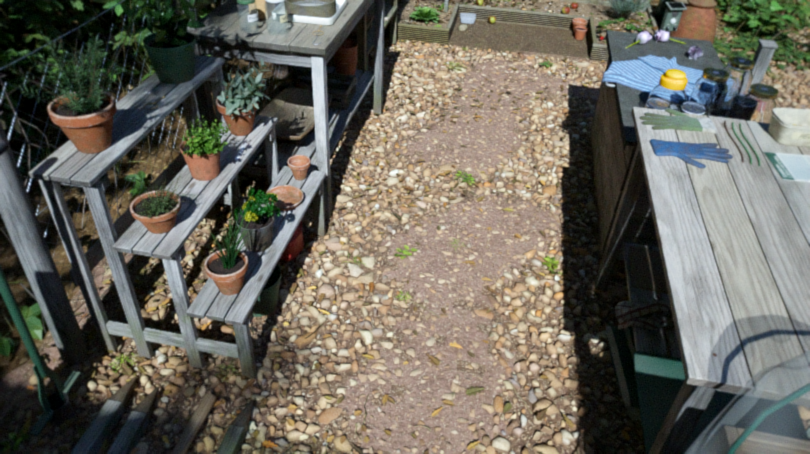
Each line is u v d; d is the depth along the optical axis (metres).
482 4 4.900
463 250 2.634
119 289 1.922
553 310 2.353
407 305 2.365
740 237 1.530
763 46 2.689
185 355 2.156
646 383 1.816
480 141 3.369
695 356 1.220
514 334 2.285
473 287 2.456
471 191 3.000
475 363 2.148
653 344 1.944
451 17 4.602
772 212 1.619
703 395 1.269
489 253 2.615
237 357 2.009
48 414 1.841
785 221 1.590
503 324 2.325
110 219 1.764
